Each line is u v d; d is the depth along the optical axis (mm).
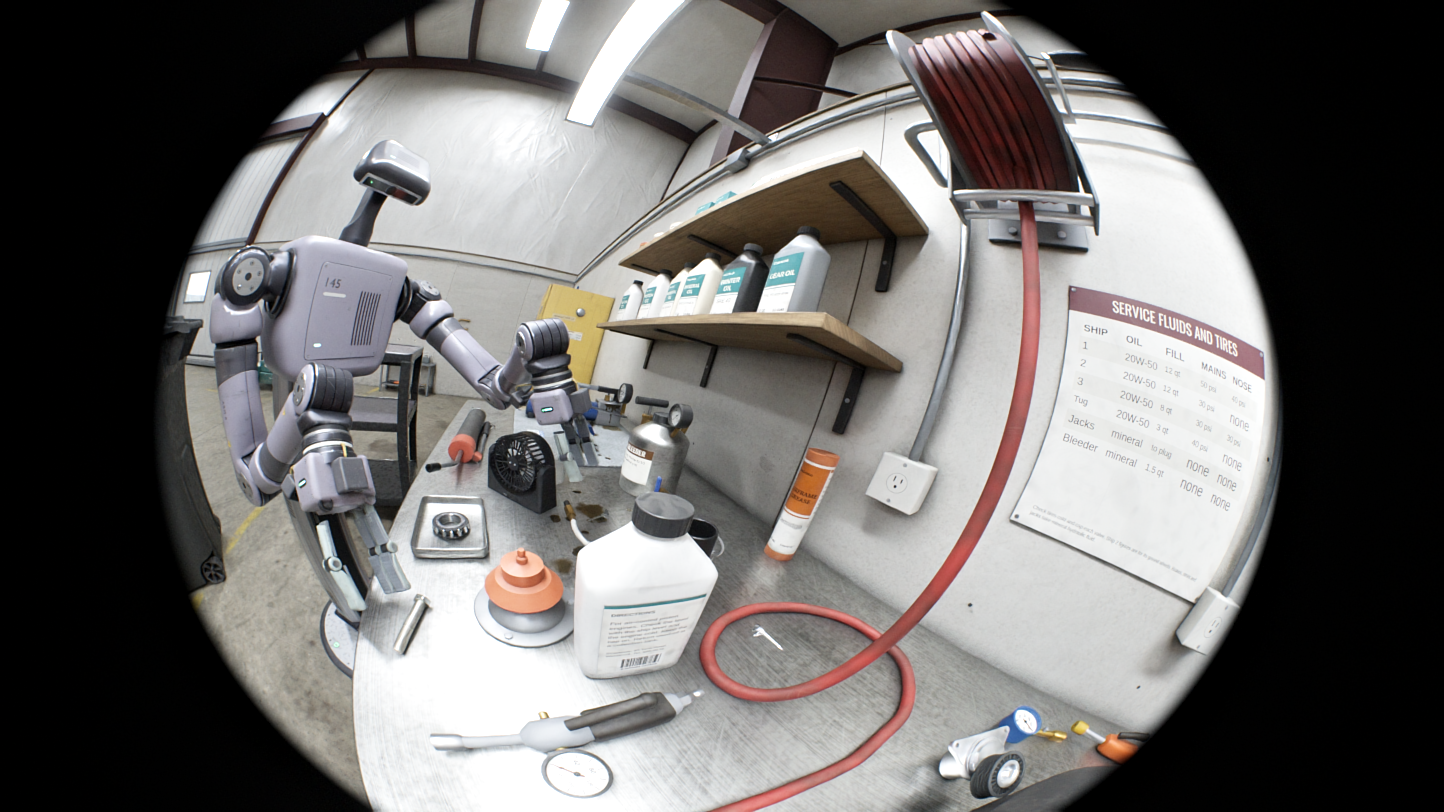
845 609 394
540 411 400
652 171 4007
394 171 174
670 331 789
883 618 373
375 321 329
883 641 189
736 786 100
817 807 69
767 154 820
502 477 478
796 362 663
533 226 3517
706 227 665
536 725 112
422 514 331
